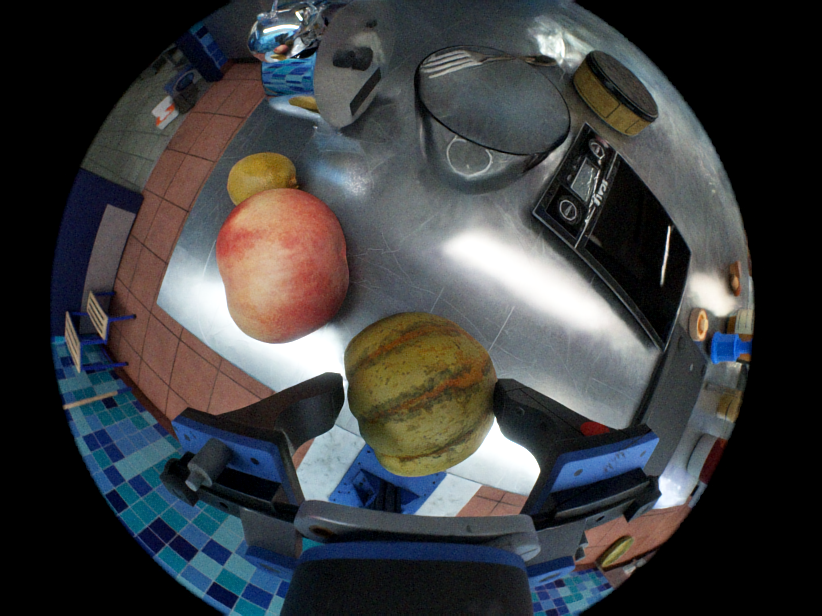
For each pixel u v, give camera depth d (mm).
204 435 64
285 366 202
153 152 1112
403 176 202
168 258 1107
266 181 164
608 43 203
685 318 201
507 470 201
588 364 201
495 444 201
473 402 118
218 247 125
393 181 202
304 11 69
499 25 203
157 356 1104
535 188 202
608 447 59
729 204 201
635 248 185
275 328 135
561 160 202
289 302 129
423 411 110
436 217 202
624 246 185
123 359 1105
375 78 175
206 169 1109
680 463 199
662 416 186
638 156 202
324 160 203
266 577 588
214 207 203
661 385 188
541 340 201
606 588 632
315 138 203
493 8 204
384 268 202
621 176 185
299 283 129
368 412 115
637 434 60
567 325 201
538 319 202
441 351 121
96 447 477
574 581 871
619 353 201
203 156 1109
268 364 202
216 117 1111
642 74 203
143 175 1112
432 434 110
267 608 416
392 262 202
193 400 1102
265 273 123
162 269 1107
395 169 202
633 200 185
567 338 201
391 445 111
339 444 627
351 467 616
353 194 202
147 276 1107
